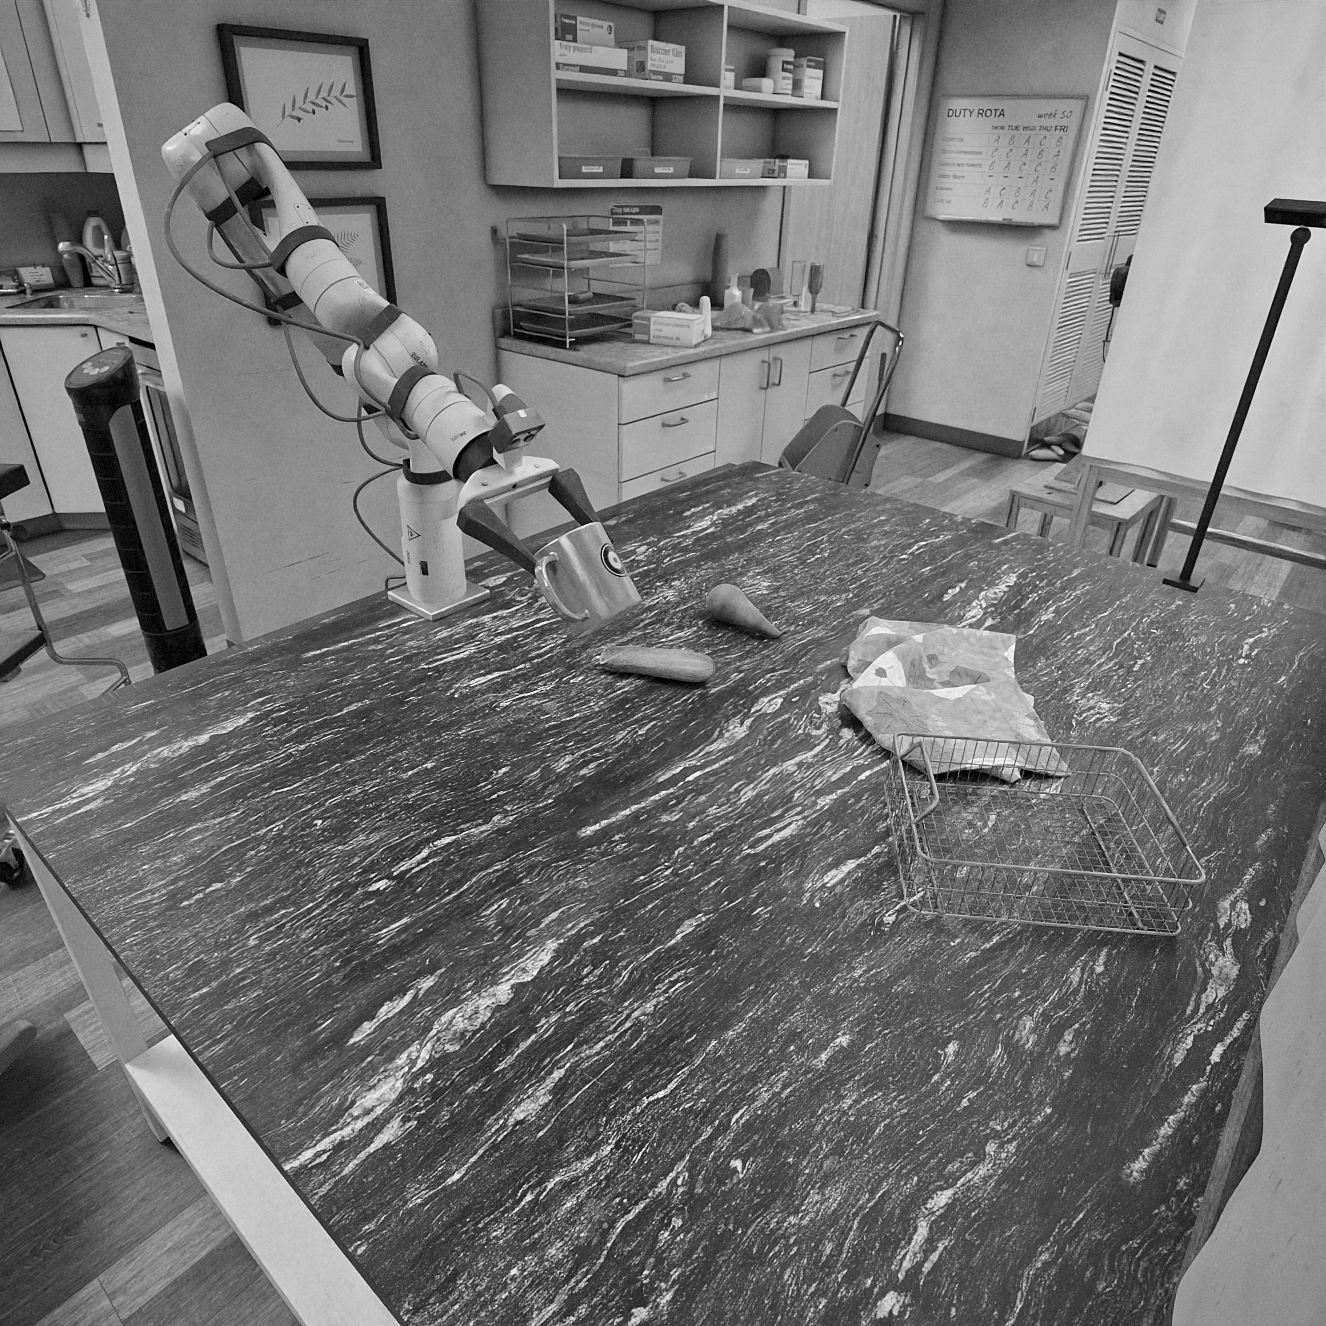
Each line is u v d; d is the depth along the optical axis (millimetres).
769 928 866
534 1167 655
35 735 1115
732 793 1048
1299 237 1305
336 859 935
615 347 2882
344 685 1237
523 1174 650
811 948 845
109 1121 1494
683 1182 648
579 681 1261
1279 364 2020
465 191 2729
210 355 2323
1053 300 4584
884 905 896
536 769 1080
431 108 2549
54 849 936
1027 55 4236
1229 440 1469
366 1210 624
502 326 2990
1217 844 986
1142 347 2189
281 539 2664
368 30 2336
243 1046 737
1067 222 4394
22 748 1090
